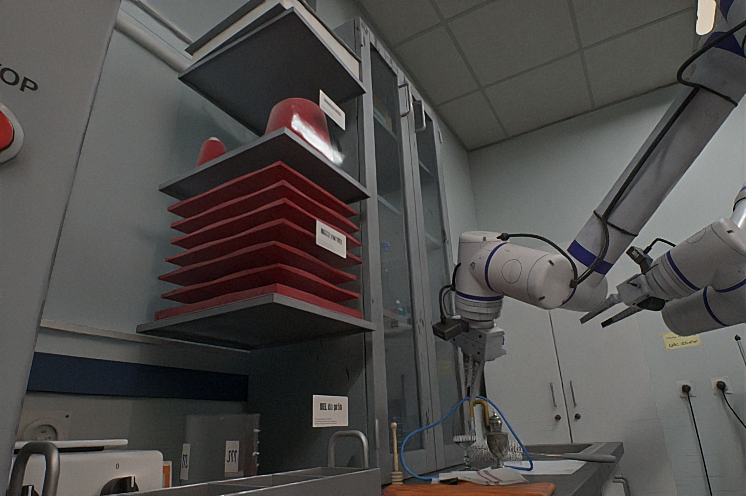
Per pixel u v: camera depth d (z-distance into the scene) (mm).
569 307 856
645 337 2485
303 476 361
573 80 2761
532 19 2321
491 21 2327
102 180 902
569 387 2208
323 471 429
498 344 908
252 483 360
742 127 2537
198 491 319
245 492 276
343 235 843
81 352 802
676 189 2629
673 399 2329
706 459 2177
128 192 948
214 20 1313
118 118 964
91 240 855
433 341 1165
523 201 3113
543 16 2305
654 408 1997
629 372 2093
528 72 2686
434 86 2774
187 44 1210
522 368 2353
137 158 985
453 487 670
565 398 2202
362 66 1098
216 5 1335
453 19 2305
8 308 168
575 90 2847
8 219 175
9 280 171
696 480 2172
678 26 2377
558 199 2988
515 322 2445
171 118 1093
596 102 2963
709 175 2557
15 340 168
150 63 1073
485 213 3236
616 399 2087
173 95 1115
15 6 194
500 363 2419
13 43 190
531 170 3152
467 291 892
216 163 821
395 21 2308
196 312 719
